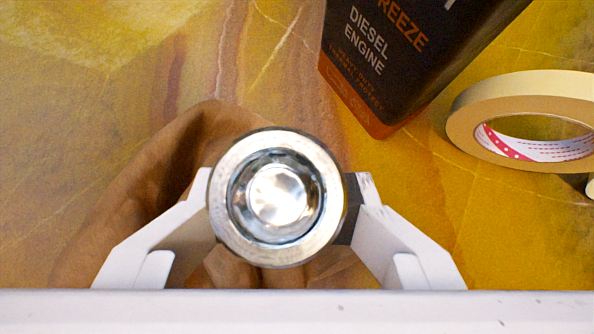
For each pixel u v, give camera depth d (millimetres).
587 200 285
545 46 325
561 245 275
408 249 70
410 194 285
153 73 313
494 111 218
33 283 263
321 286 265
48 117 300
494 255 272
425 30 157
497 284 266
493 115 223
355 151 294
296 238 50
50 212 278
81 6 331
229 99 306
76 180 285
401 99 214
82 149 292
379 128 272
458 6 133
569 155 239
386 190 286
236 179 50
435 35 153
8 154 291
